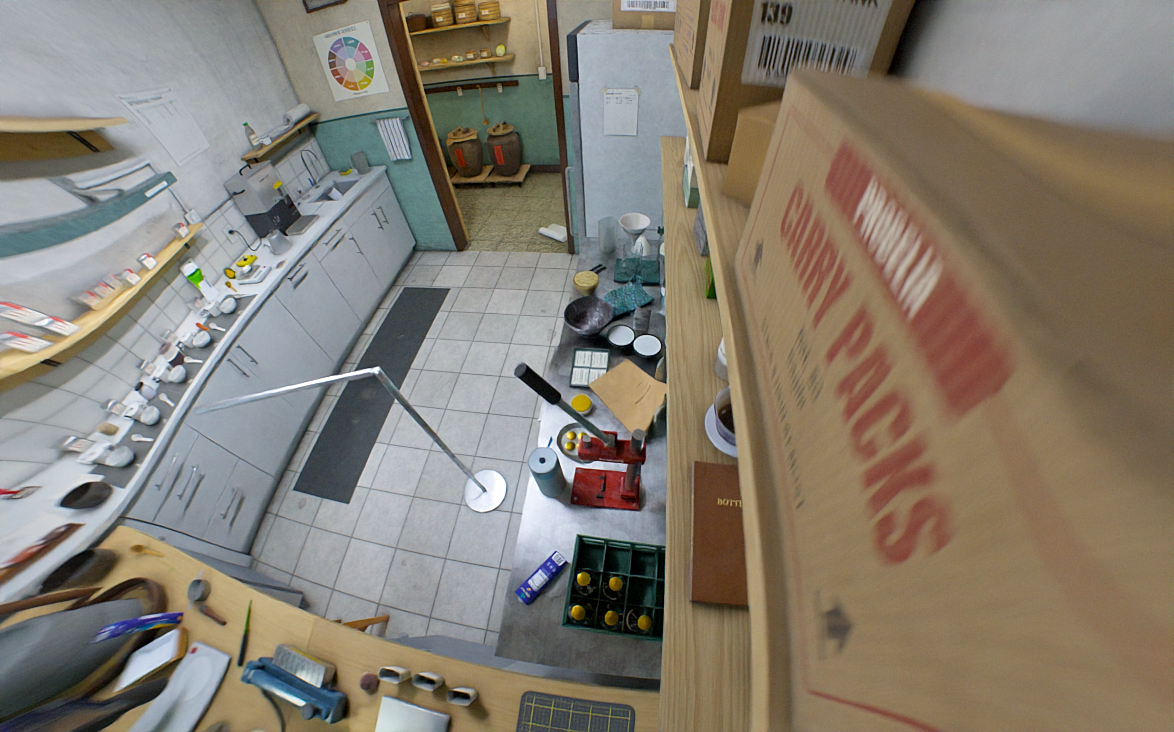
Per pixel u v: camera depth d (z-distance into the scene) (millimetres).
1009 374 71
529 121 3864
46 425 1117
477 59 3218
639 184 1750
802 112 193
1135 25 166
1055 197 97
